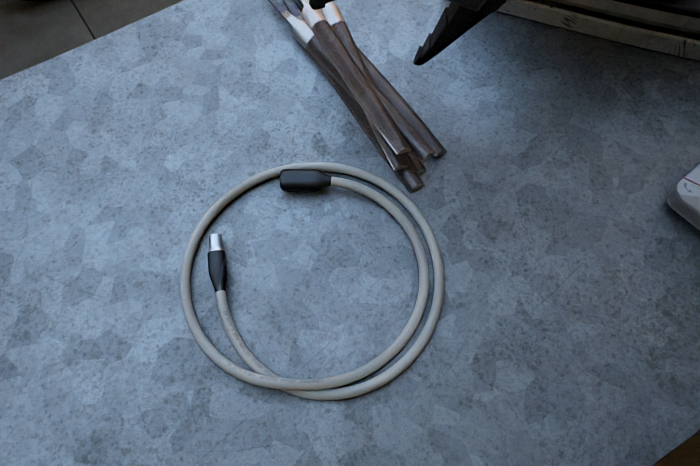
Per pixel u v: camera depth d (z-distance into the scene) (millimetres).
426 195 371
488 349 327
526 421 311
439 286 337
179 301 343
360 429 310
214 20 439
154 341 333
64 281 350
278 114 401
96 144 392
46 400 321
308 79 413
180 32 434
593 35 422
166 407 317
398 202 369
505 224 361
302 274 349
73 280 350
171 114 402
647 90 403
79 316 341
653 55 415
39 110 405
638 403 314
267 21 437
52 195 376
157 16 441
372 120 371
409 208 361
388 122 367
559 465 301
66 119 402
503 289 342
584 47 420
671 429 308
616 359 324
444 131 392
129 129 397
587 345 327
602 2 397
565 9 414
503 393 317
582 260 349
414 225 362
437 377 321
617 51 418
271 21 437
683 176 373
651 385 318
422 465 302
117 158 387
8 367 329
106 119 401
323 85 411
